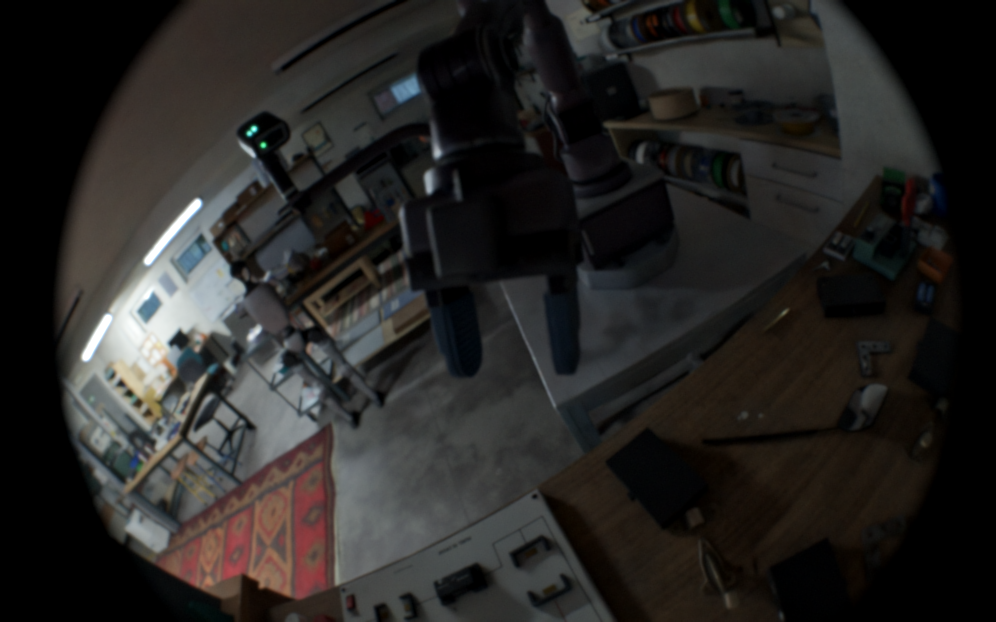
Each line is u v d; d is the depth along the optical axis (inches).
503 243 7.04
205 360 170.34
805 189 39.48
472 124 6.81
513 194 6.97
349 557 57.67
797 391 14.40
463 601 13.73
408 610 14.06
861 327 14.14
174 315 172.25
